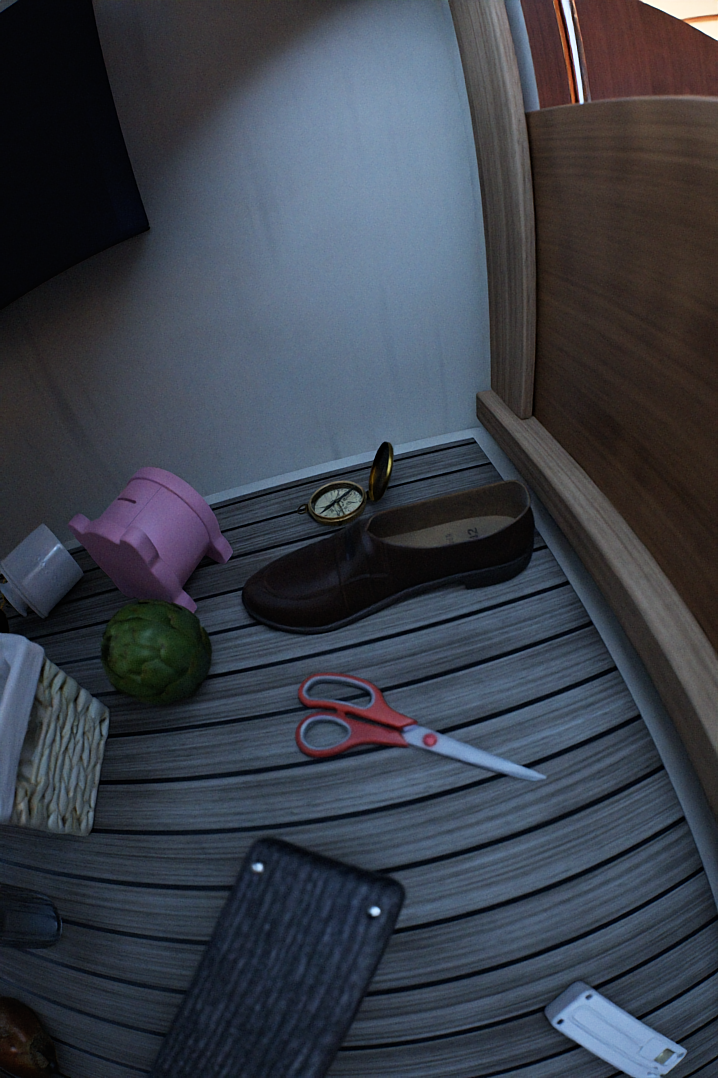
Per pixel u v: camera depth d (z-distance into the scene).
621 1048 0.077
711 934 0.131
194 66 0.201
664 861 0.191
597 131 0.146
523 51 0.153
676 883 0.175
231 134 0.272
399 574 0.376
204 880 0.242
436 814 0.265
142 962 0.183
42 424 0.441
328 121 0.280
